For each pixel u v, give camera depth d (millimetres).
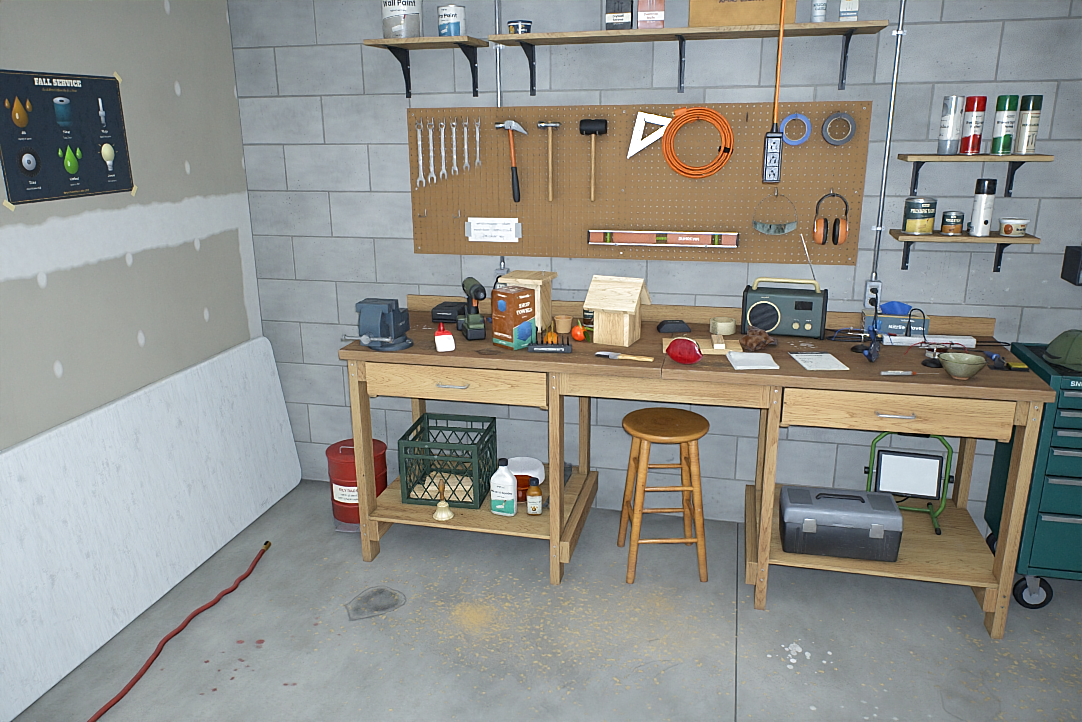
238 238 3703
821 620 2909
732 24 2837
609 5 3051
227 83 3560
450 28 3150
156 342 3212
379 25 3395
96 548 2809
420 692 2566
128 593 2930
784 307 3132
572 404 3654
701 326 3346
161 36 3142
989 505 3261
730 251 3282
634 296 3011
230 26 3553
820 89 3066
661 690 2562
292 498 3907
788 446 3471
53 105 2666
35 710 2507
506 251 3505
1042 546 2872
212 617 2970
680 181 3253
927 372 2709
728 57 3111
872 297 3184
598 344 3096
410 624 2915
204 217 3458
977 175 3020
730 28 2827
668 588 3119
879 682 2587
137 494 3011
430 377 3013
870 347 2806
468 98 3390
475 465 3269
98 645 2783
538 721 2436
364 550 3319
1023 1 2839
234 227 3669
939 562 2888
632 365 2826
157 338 3217
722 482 3586
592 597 3066
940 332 3181
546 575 3219
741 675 2627
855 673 2630
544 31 3245
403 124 3487
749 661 2694
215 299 3564
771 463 2812
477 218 3493
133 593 2952
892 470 3171
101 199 2893
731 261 3291
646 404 3572
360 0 3385
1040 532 2860
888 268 3183
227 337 3665
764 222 3220
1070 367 2801
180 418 3265
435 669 2673
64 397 2781
